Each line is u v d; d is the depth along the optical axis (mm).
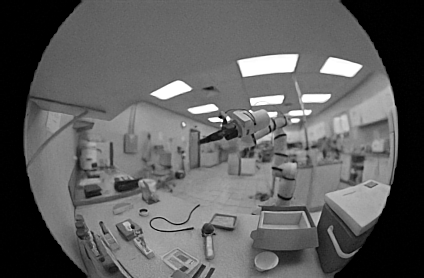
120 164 2209
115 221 281
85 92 70
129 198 548
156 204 557
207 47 57
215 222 403
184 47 56
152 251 181
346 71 751
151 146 3134
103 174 775
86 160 686
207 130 6993
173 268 141
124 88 93
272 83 2125
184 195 2351
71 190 207
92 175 637
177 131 4460
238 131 456
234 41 51
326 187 971
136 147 2640
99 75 57
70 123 80
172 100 3204
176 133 4399
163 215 453
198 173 4604
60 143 162
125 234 211
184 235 323
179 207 562
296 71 1497
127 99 121
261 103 3447
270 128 628
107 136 1932
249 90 2595
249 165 3985
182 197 2233
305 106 3151
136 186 688
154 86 102
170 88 2477
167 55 61
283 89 2303
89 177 567
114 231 217
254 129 465
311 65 1173
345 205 91
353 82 834
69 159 311
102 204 370
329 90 1672
